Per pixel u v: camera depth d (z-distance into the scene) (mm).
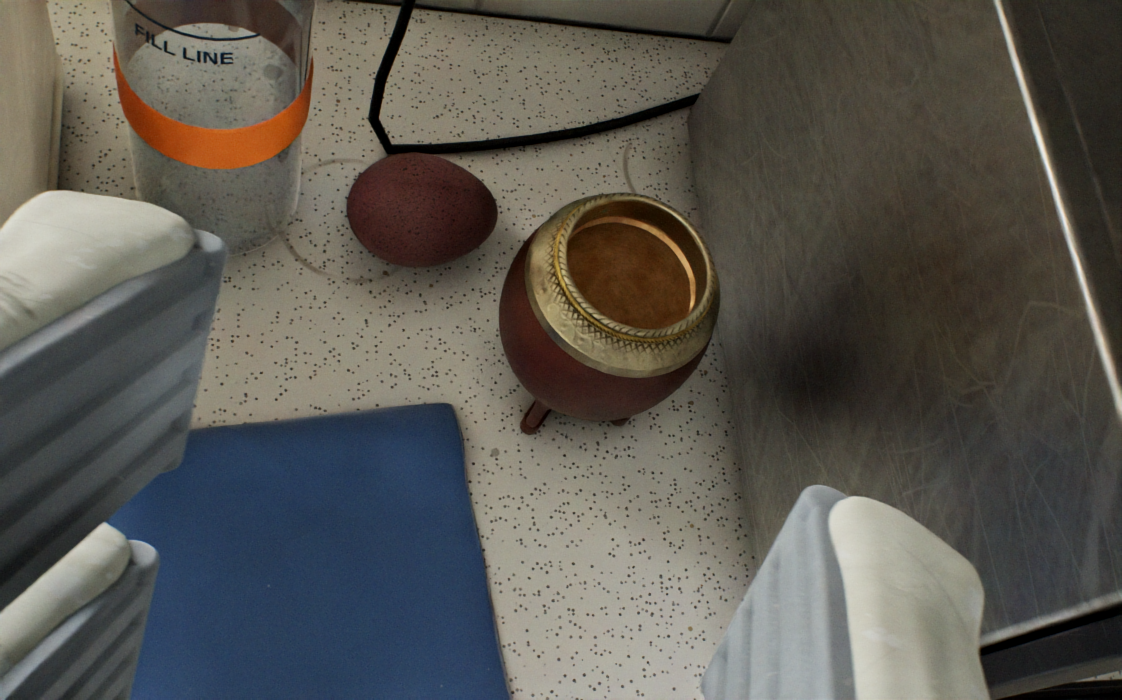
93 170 577
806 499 79
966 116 404
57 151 557
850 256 480
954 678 65
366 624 514
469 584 534
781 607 73
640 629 553
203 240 81
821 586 69
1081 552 343
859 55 477
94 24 612
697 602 566
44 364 63
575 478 576
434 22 671
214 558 509
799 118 528
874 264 461
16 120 450
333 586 517
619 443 590
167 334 77
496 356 593
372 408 563
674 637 555
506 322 513
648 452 593
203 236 81
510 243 623
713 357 627
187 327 81
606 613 551
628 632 550
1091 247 351
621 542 568
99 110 592
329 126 624
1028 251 370
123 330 71
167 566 501
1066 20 392
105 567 91
